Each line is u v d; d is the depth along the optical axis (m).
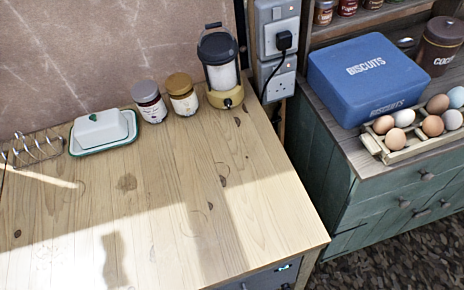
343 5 0.785
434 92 0.820
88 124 0.791
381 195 0.875
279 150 0.759
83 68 0.832
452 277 1.357
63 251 0.661
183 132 0.824
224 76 0.768
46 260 0.653
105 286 0.610
